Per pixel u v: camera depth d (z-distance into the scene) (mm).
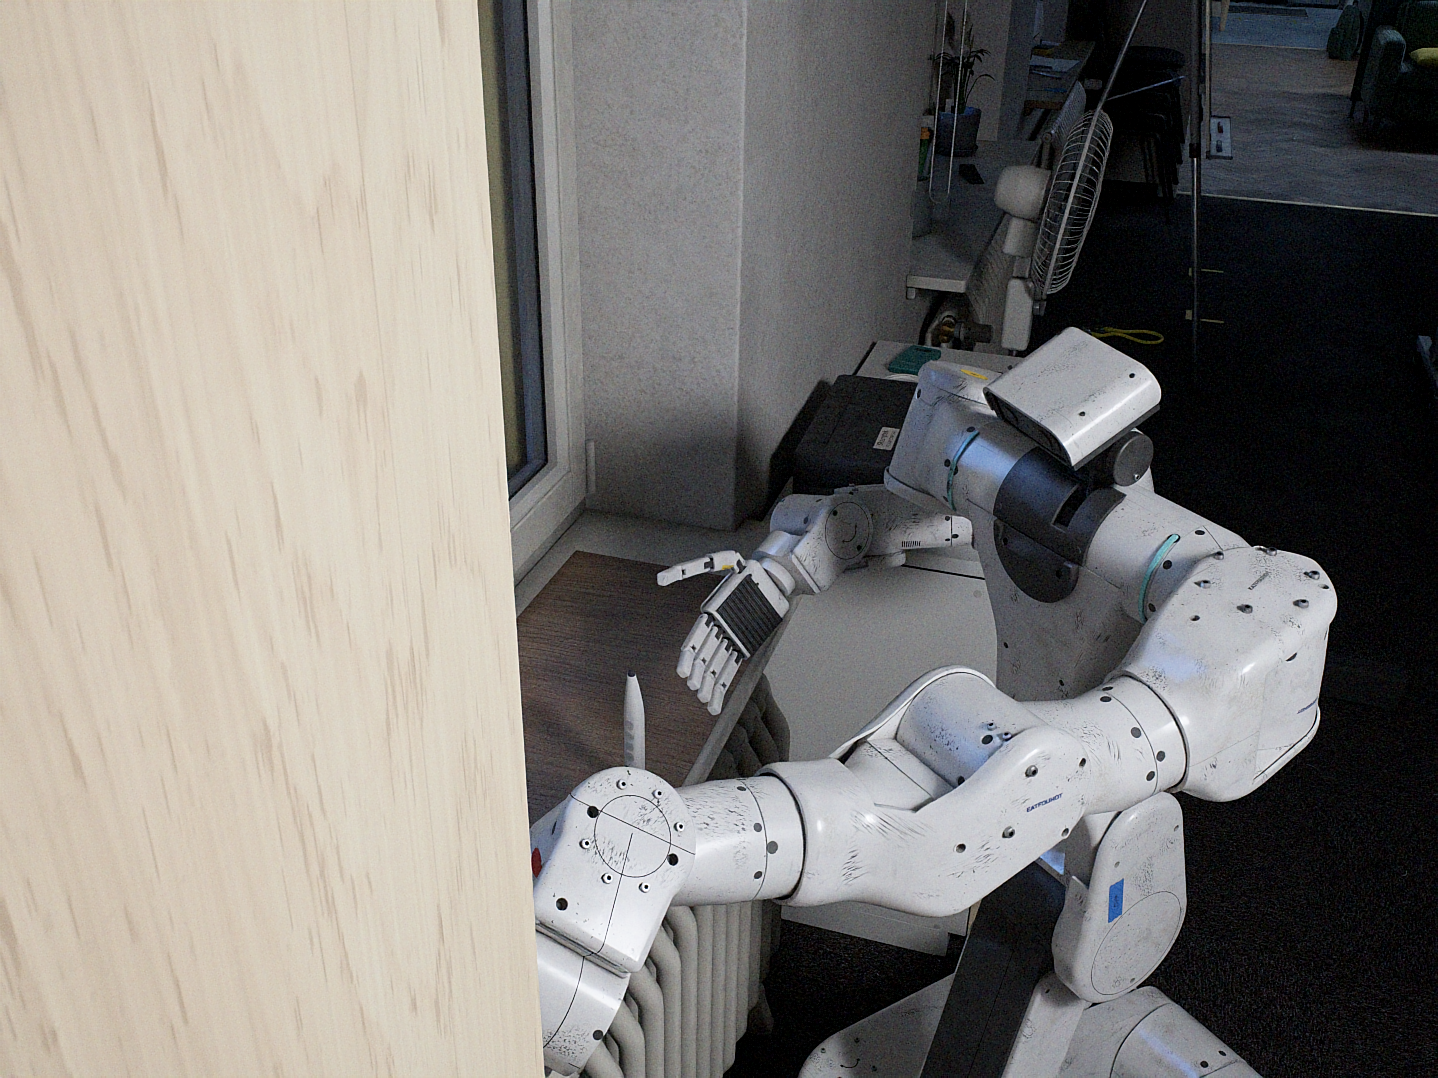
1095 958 1363
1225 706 957
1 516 127
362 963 210
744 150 1830
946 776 910
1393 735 3062
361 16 170
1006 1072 1483
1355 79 9056
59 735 139
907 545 1618
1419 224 6840
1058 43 6312
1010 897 1445
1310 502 4082
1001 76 4437
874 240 2794
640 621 1854
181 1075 169
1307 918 2553
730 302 1927
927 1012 1850
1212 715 959
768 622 1547
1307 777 2924
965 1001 1524
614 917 756
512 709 250
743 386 2014
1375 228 6762
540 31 1722
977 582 2095
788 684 2289
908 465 1404
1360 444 4461
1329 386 4904
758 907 2004
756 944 2037
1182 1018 1853
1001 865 891
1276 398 4796
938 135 4319
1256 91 9968
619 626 1842
